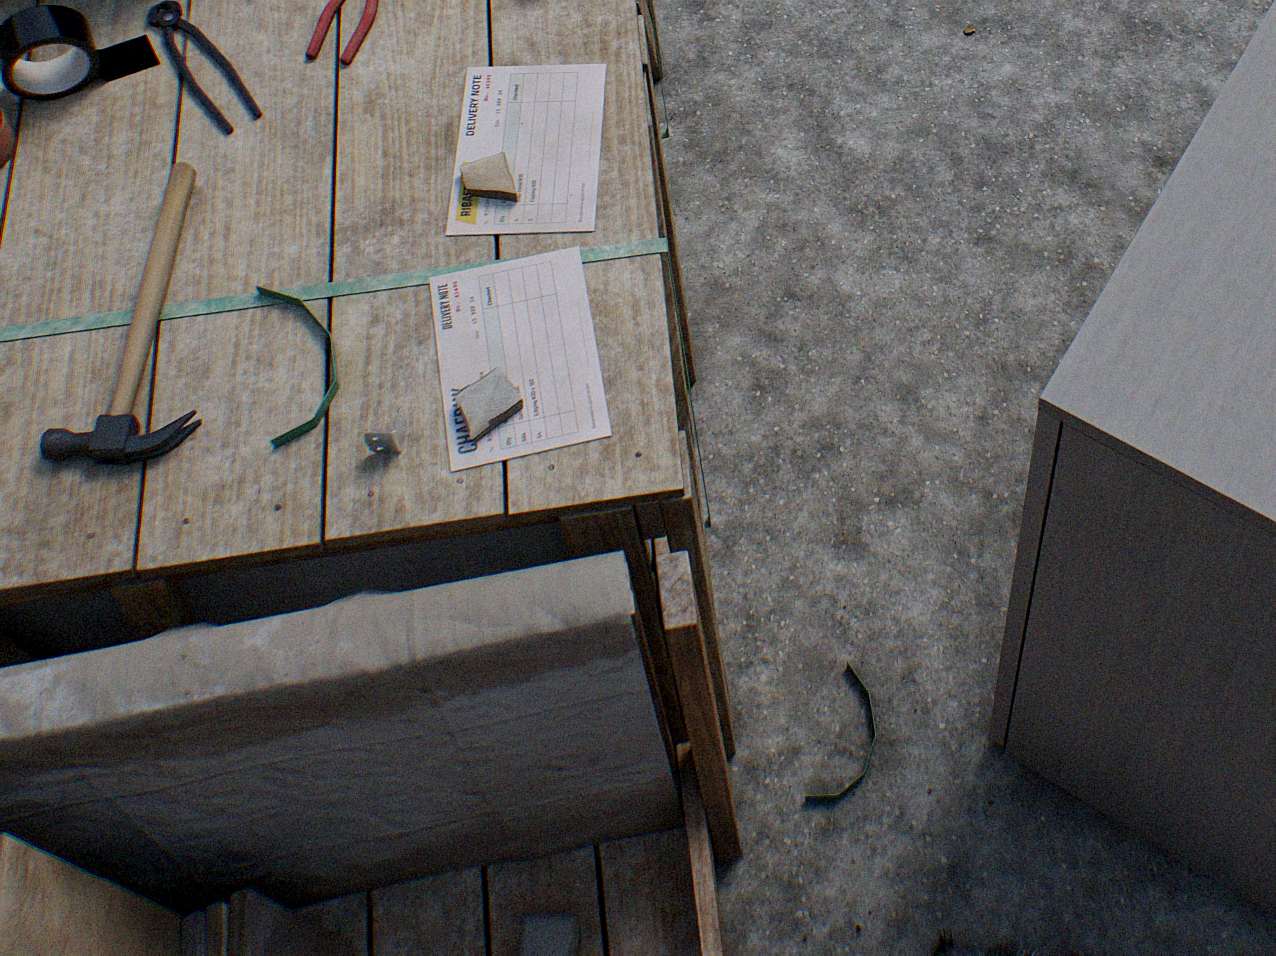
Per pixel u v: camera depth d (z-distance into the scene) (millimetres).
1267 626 1655
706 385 2590
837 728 2298
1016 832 2225
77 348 1764
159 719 1582
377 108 1945
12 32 1887
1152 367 1601
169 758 1652
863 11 3016
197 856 1855
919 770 2268
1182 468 1543
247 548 1642
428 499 1673
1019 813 2239
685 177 2808
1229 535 1574
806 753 2279
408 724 1703
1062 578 1820
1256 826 2005
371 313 1792
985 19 3009
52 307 1791
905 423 2558
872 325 2653
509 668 1656
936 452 2532
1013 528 2465
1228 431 1564
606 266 1828
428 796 1860
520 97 1953
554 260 1829
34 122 1927
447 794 1865
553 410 1728
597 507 1685
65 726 1560
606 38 2007
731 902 2172
